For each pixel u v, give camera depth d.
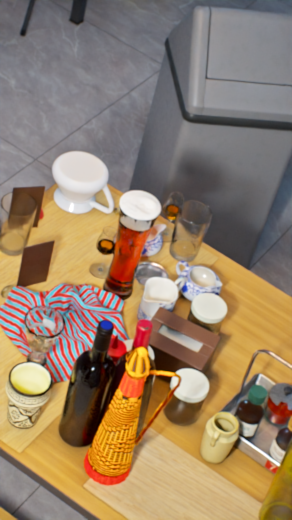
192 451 2.217
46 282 2.449
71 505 2.097
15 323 2.323
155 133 3.514
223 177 3.368
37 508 2.936
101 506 2.089
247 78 3.194
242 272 2.597
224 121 3.209
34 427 2.179
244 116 3.214
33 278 2.420
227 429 2.207
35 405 2.106
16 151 3.893
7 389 2.114
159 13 4.674
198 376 2.230
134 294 2.477
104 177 2.576
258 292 2.562
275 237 3.856
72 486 2.106
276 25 3.203
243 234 3.549
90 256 2.531
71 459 2.147
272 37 3.203
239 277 2.584
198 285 2.528
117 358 2.115
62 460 2.141
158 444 2.209
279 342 2.468
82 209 2.616
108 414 2.029
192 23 3.167
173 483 2.153
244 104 3.198
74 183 2.542
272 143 3.300
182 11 4.719
